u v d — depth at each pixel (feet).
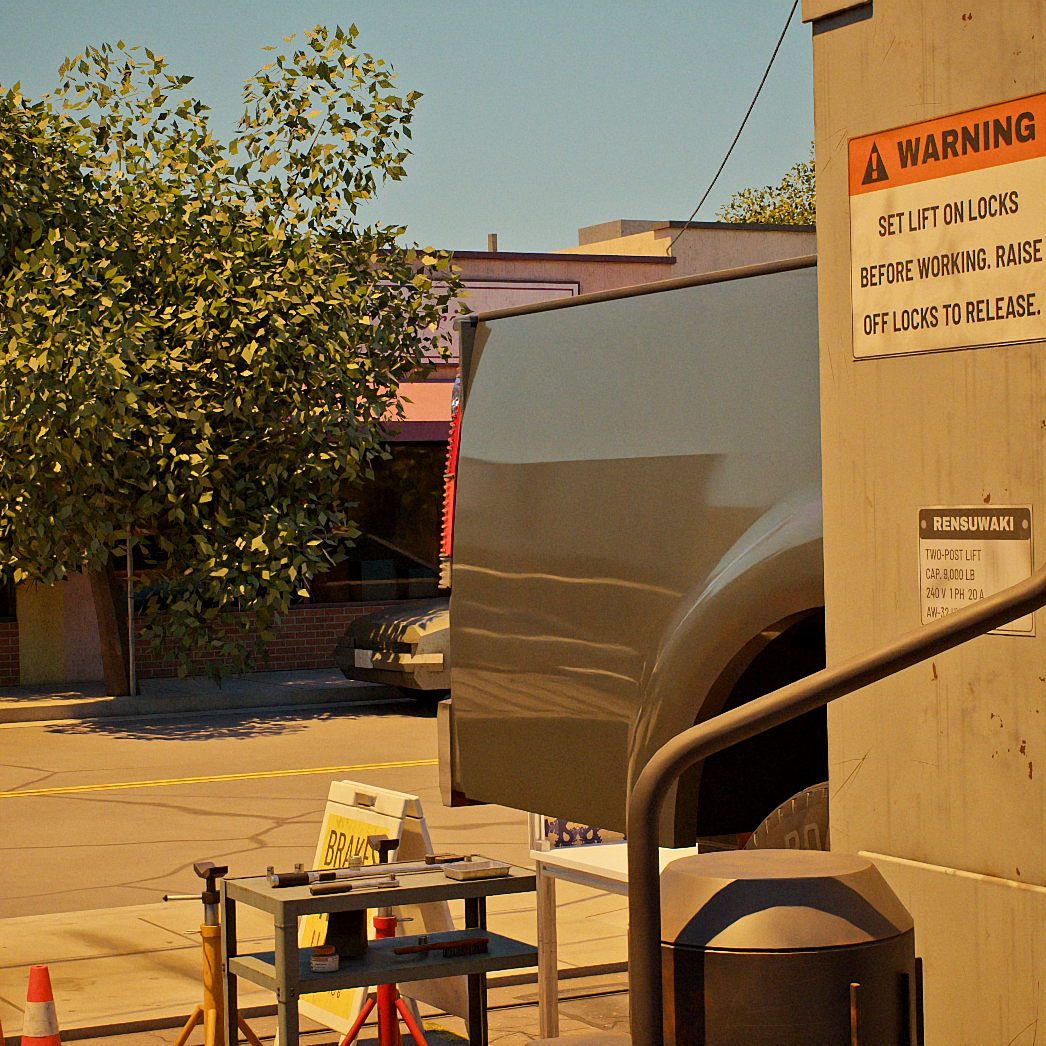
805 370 9.988
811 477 9.861
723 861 4.708
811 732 11.146
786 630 10.693
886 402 5.046
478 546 12.488
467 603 12.579
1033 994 4.645
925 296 4.918
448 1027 28.484
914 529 4.972
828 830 9.661
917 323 4.944
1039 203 4.600
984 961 4.774
